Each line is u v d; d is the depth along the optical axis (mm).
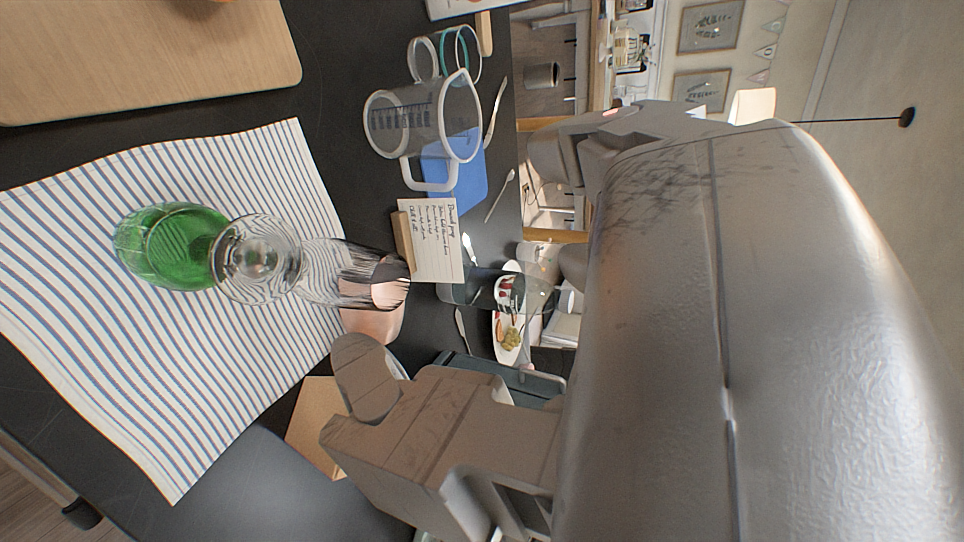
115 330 304
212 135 349
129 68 275
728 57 3985
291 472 482
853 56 3136
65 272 274
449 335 814
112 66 267
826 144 3432
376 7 507
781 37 3730
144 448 332
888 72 2551
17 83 230
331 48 452
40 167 257
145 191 309
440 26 640
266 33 360
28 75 234
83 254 281
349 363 98
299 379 472
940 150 1937
